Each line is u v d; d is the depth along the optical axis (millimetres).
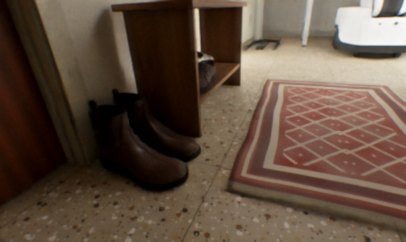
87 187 595
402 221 449
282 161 644
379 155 651
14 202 559
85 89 636
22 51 543
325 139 741
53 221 501
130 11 690
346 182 556
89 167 674
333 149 688
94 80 675
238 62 1253
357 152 669
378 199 501
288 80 1335
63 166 685
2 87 515
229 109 1015
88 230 475
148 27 688
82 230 476
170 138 694
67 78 581
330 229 451
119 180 615
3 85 516
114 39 729
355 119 858
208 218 489
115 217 503
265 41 2898
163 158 605
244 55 2165
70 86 591
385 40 1673
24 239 463
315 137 755
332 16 2987
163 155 622
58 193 580
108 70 722
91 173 648
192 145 670
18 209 537
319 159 647
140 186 589
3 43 506
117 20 731
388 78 1310
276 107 987
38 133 603
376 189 530
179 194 557
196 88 714
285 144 723
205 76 836
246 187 565
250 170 611
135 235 459
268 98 1087
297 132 791
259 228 461
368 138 735
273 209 502
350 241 426
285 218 479
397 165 608
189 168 647
